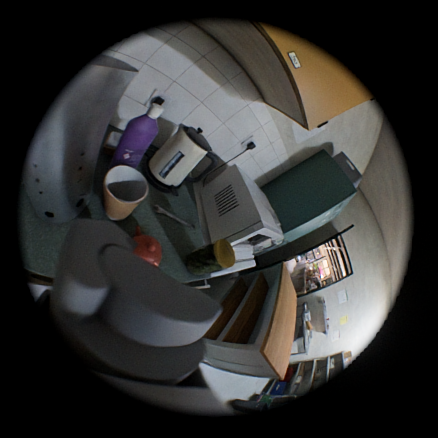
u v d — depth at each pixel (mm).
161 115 389
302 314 1389
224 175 617
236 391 563
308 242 2154
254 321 924
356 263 1300
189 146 332
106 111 83
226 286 1729
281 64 113
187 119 440
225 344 550
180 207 475
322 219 872
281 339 543
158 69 205
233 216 530
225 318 1088
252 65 195
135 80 211
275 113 464
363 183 1256
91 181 180
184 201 510
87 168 131
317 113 213
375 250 1012
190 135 313
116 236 50
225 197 581
